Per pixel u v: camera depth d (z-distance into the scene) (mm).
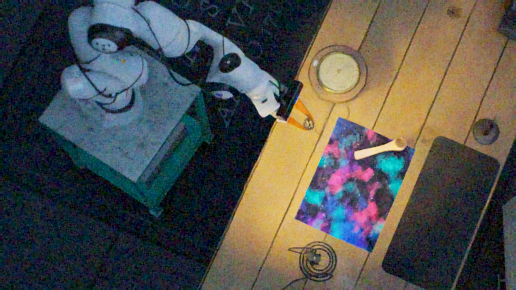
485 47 3764
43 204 4307
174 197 4348
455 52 3753
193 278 4288
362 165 3648
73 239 4287
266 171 3623
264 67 4483
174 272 4288
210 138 4314
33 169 4332
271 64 4487
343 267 3576
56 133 3745
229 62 3122
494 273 4374
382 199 3629
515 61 3762
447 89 3724
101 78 3227
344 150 3654
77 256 4275
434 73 3733
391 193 3636
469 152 3682
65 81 3225
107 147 3574
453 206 3640
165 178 4139
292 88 3219
